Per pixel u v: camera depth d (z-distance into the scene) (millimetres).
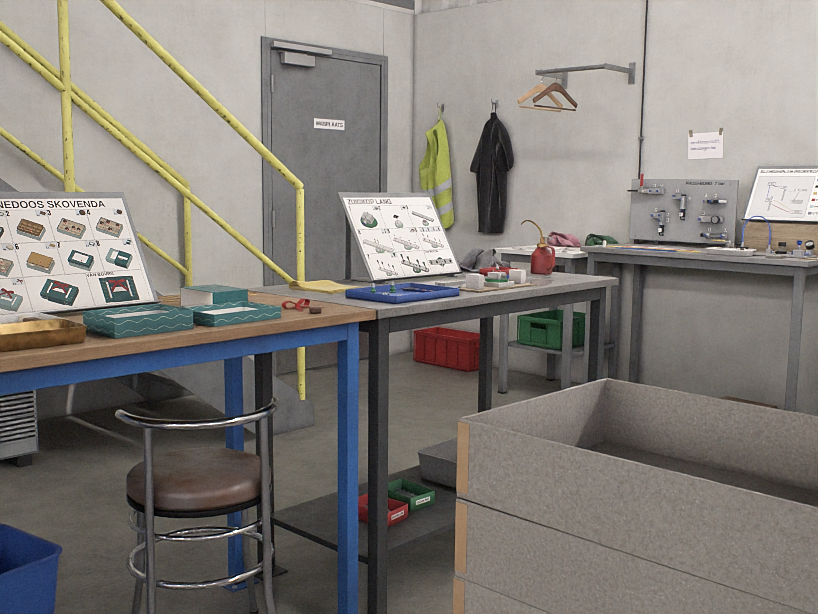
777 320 4641
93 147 4566
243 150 5248
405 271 2921
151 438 2030
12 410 3752
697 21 4784
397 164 6207
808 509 410
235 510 2100
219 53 5058
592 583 499
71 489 3506
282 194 5480
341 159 5805
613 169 5220
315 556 2905
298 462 3885
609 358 5268
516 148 5685
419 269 2972
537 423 620
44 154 4384
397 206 3034
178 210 4970
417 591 2662
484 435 545
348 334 2224
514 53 5625
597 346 3118
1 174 4242
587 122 5310
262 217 5402
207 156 5072
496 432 538
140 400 4919
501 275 2738
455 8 5918
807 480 581
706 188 4704
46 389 4517
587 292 3026
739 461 612
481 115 5853
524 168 5657
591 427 673
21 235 2076
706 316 4909
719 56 4719
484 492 549
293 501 3407
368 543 2408
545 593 522
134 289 2217
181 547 2962
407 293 2564
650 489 468
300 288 2647
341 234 5874
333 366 5945
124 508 3310
